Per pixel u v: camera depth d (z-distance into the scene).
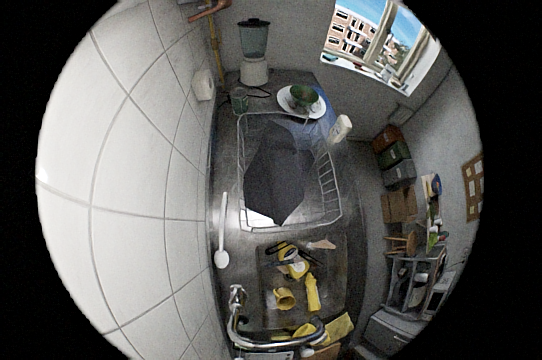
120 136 0.109
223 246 0.423
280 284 0.506
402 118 0.958
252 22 0.333
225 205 0.445
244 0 0.273
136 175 0.144
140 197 0.149
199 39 0.289
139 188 0.149
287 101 0.626
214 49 0.383
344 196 0.481
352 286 0.356
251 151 0.535
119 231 0.097
